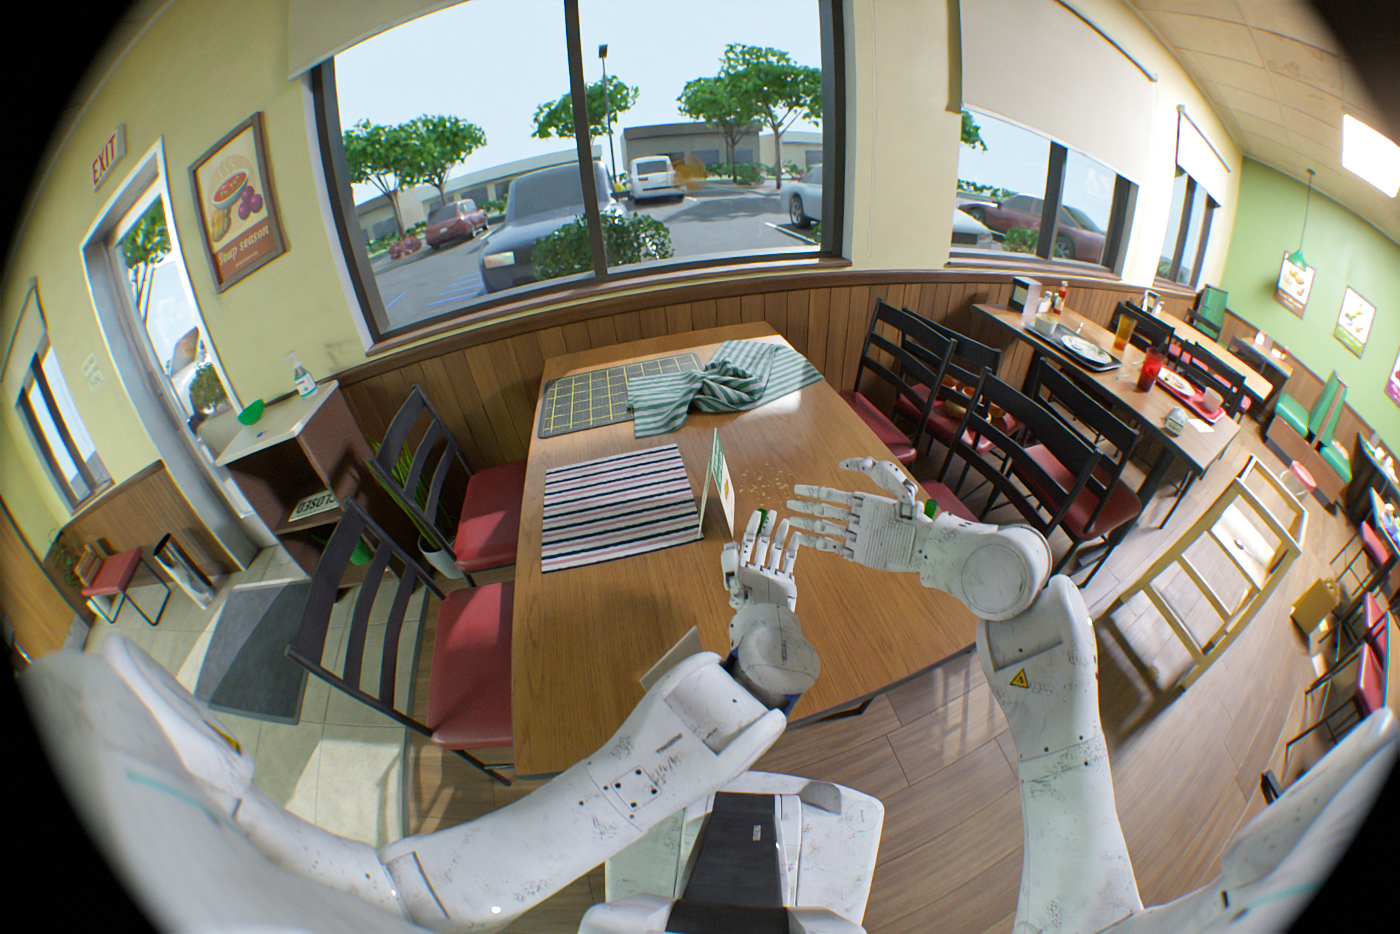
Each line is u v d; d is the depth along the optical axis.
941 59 0.979
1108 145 1.227
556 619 0.577
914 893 0.601
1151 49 0.796
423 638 1.254
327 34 0.424
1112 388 1.042
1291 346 1.506
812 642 0.537
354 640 0.535
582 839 0.206
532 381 1.397
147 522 0.890
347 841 0.115
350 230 0.933
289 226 0.761
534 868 0.181
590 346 1.386
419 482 1.273
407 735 0.946
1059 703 0.219
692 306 1.401
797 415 0.964
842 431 0.908
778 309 1.490
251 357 0.918
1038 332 1.368
